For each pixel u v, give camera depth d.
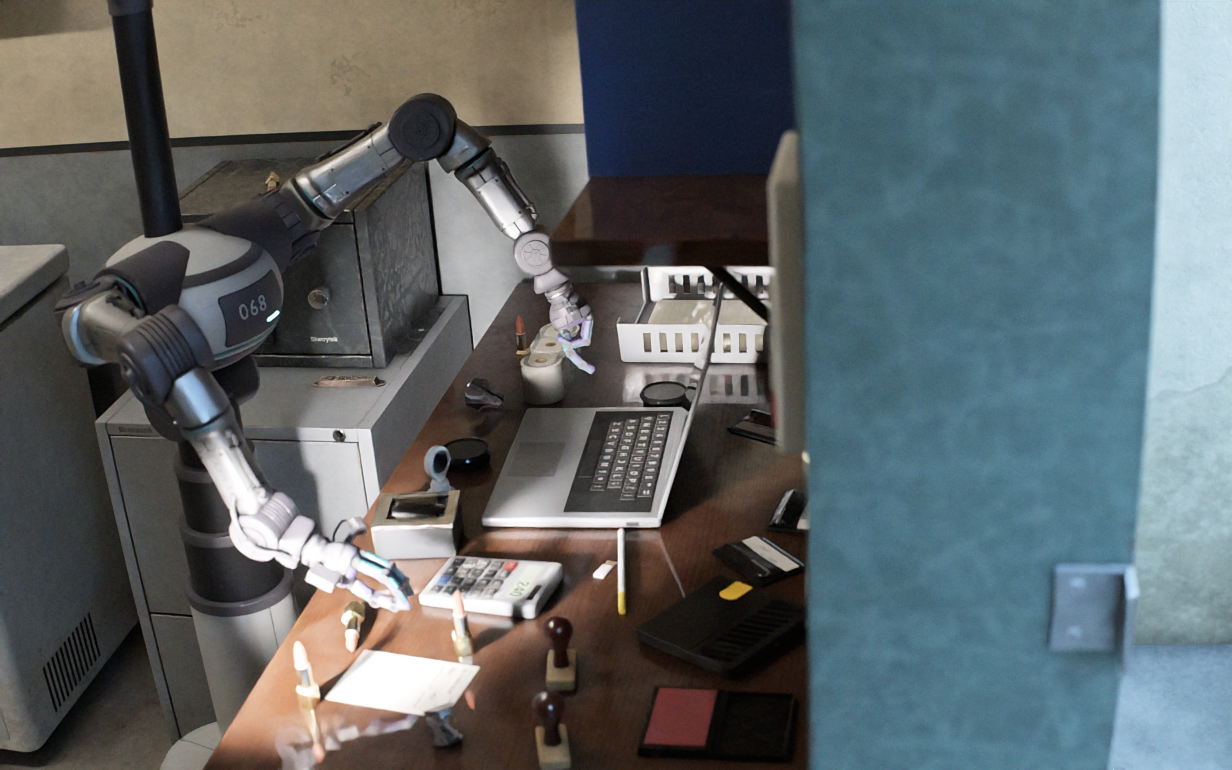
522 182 2.825
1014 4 0.846
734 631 1.770
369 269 2.567
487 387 2.381
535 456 2.202
